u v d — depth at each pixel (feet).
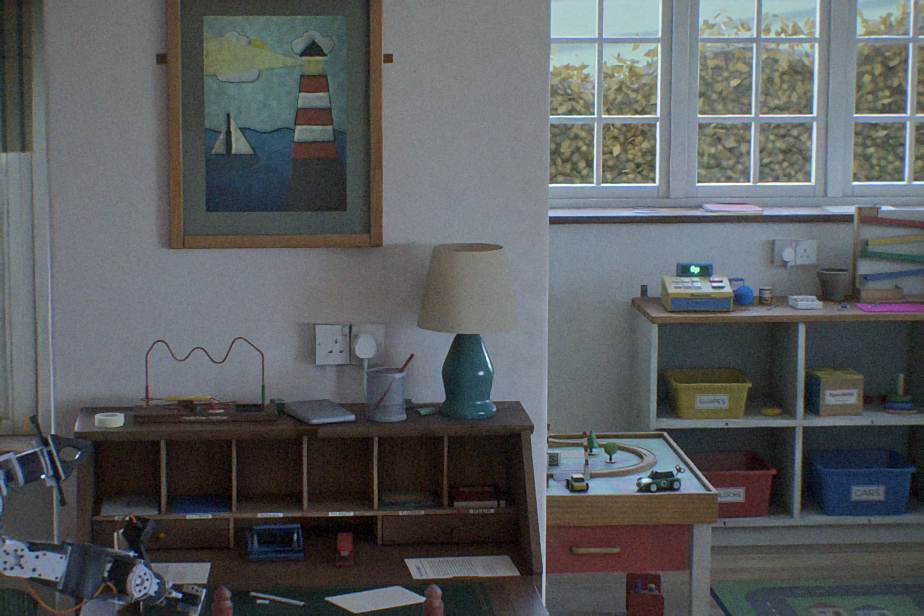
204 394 16.644
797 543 26.201
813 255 26.887
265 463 16.645
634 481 22.344
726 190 27.555
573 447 23.775
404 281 16.647
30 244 17.748
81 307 16.473
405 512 16.201
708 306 25.799
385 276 16.629
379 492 16.713
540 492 16.970
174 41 16.177
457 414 16.169
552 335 26.868
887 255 26.592
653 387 25.697
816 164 27.599
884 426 27.287
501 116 16.528
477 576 15.423
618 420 27.090
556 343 26.887
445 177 16.559
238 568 15.630
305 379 16.692
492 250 16.354
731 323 26.938
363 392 16.581
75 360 16.526
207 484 16.632
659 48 27.285
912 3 27.459
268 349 16.635
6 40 17.257
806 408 26.462
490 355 16.783
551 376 26.941
